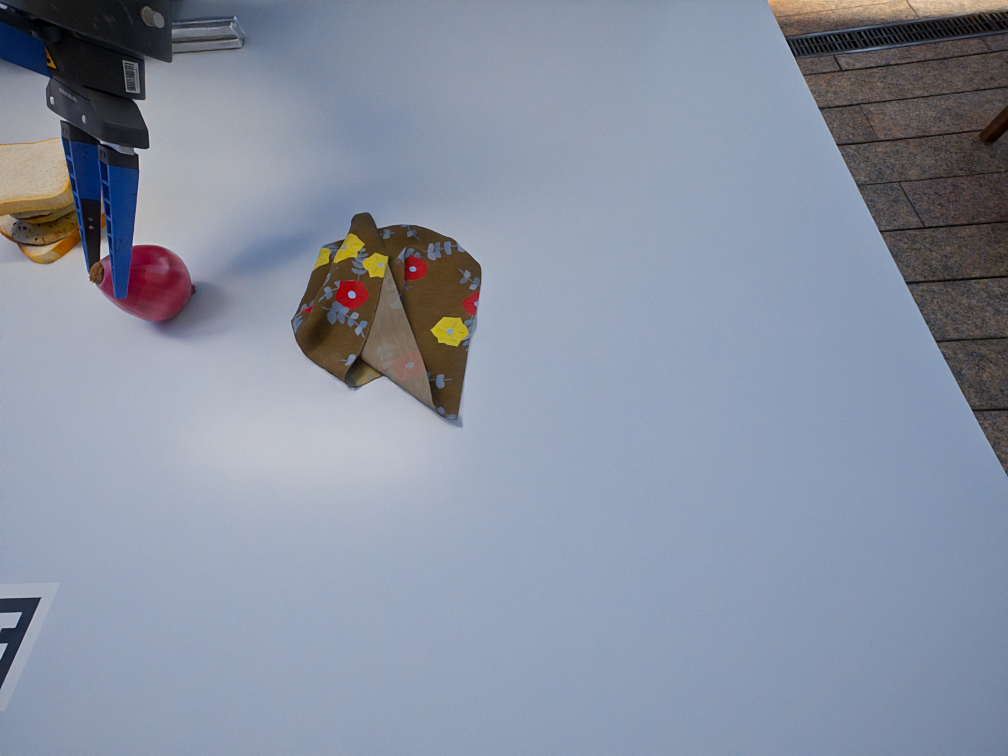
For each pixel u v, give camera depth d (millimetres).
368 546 387
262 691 346
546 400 433
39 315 526
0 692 361
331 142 624
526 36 700
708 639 339
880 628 334
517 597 361
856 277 466
